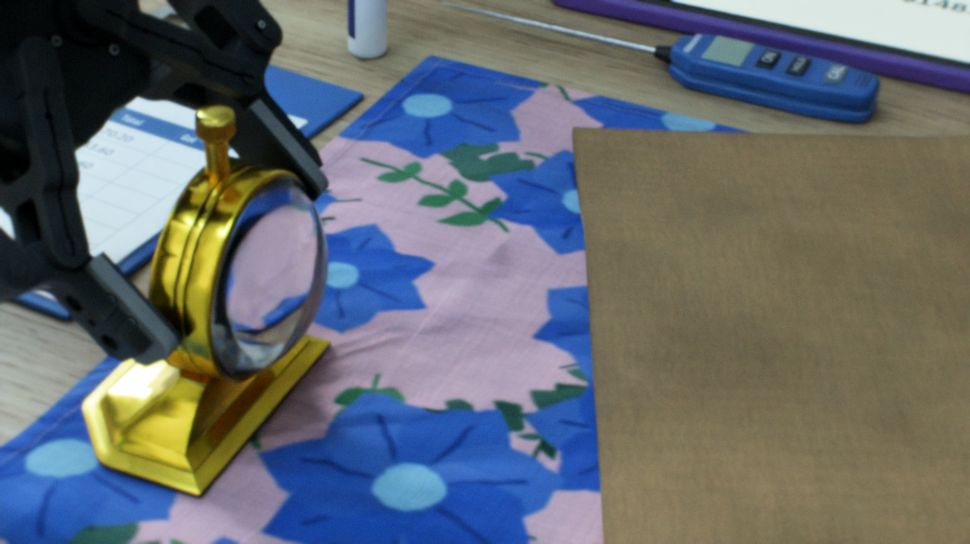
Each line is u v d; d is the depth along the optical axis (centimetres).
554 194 74.6
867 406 62.6
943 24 86.8
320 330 66.1
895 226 71.4
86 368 63.8
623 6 87.9
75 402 62.0
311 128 77.9
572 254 70.9
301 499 58.3
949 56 84.0
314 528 57.2
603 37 84.8
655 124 79.8
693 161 76.4
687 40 83.4
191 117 78.1
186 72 57.9
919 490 59.0
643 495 58.3
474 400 63.0
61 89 54.5
